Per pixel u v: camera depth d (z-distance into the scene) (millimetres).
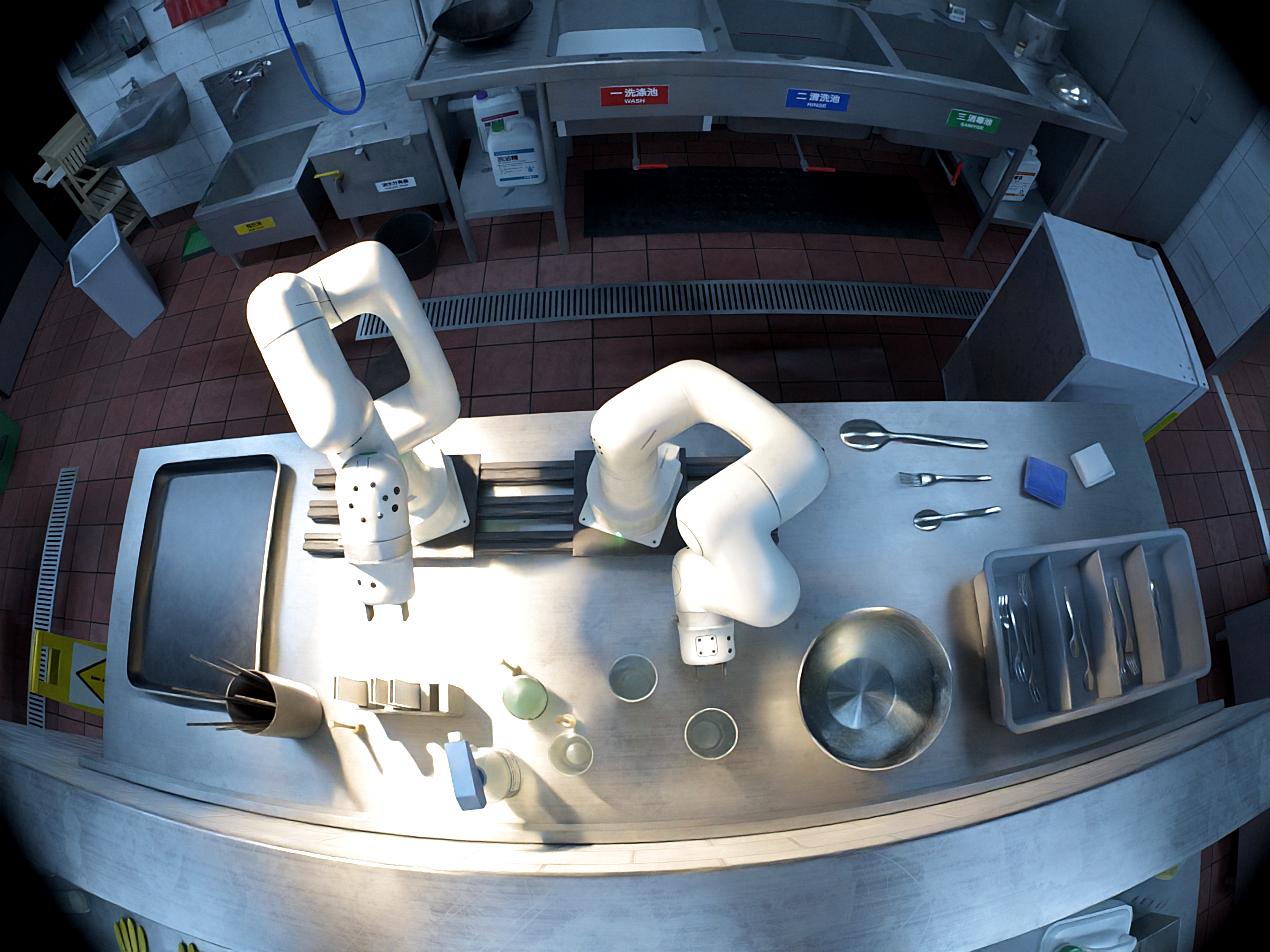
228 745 890
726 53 1601
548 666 963
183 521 1044
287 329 558
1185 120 1625
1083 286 1294
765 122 1872
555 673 959
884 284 2334
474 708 936
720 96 1685
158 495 1052
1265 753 516
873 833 678
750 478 637
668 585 1012
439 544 998
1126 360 1212
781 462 643
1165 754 635
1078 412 1138
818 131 1900
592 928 501
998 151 1897
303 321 567
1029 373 1519
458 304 2289
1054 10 1712
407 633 979
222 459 1062
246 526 1042
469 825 818
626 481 854
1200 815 499
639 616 993
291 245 2463
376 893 505
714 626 851
